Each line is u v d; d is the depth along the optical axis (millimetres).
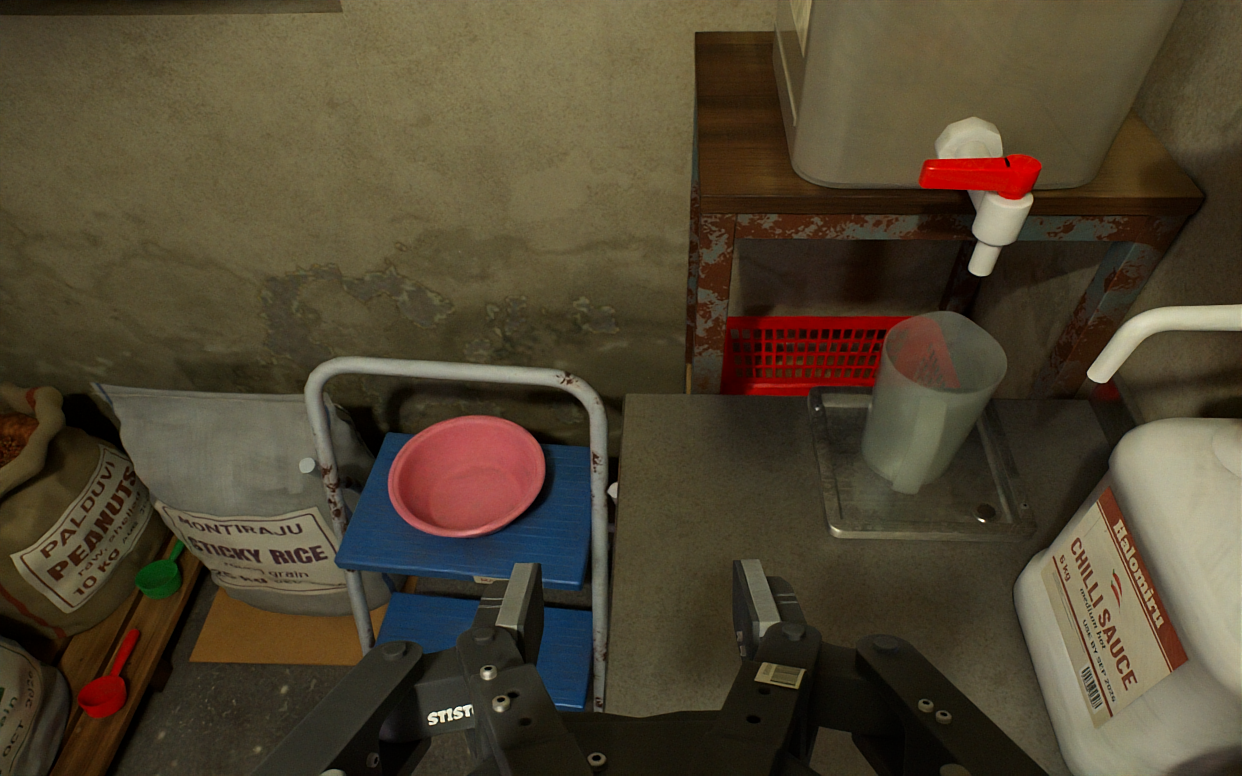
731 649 640
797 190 673
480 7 911
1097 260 820
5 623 1399
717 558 698
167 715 1418
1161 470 469
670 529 720
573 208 1122
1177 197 649
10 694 1201
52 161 1105
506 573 1056
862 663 169
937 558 690
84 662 1410
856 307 1237
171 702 1433
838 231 697
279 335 1354
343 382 1443
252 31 947
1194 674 434
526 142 1045
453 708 174
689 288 1153
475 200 1120
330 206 1141
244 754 1366
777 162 704
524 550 1078
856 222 688
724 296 761
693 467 767
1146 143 705
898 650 170
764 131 741
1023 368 988
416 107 1013
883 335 1281
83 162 1104
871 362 1264
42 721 1279
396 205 1133
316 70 981
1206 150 657
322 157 1078
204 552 1379
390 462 1191
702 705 610
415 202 1128
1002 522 709
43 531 1302
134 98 1023
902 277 1186
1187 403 675
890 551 696
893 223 687
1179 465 467
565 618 1259
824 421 778
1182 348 682
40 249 1233
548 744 133
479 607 204
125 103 1030
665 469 767
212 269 1246
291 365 1414
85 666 1405
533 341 1334
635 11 906
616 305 1261
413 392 1453
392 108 1016
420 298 1270
